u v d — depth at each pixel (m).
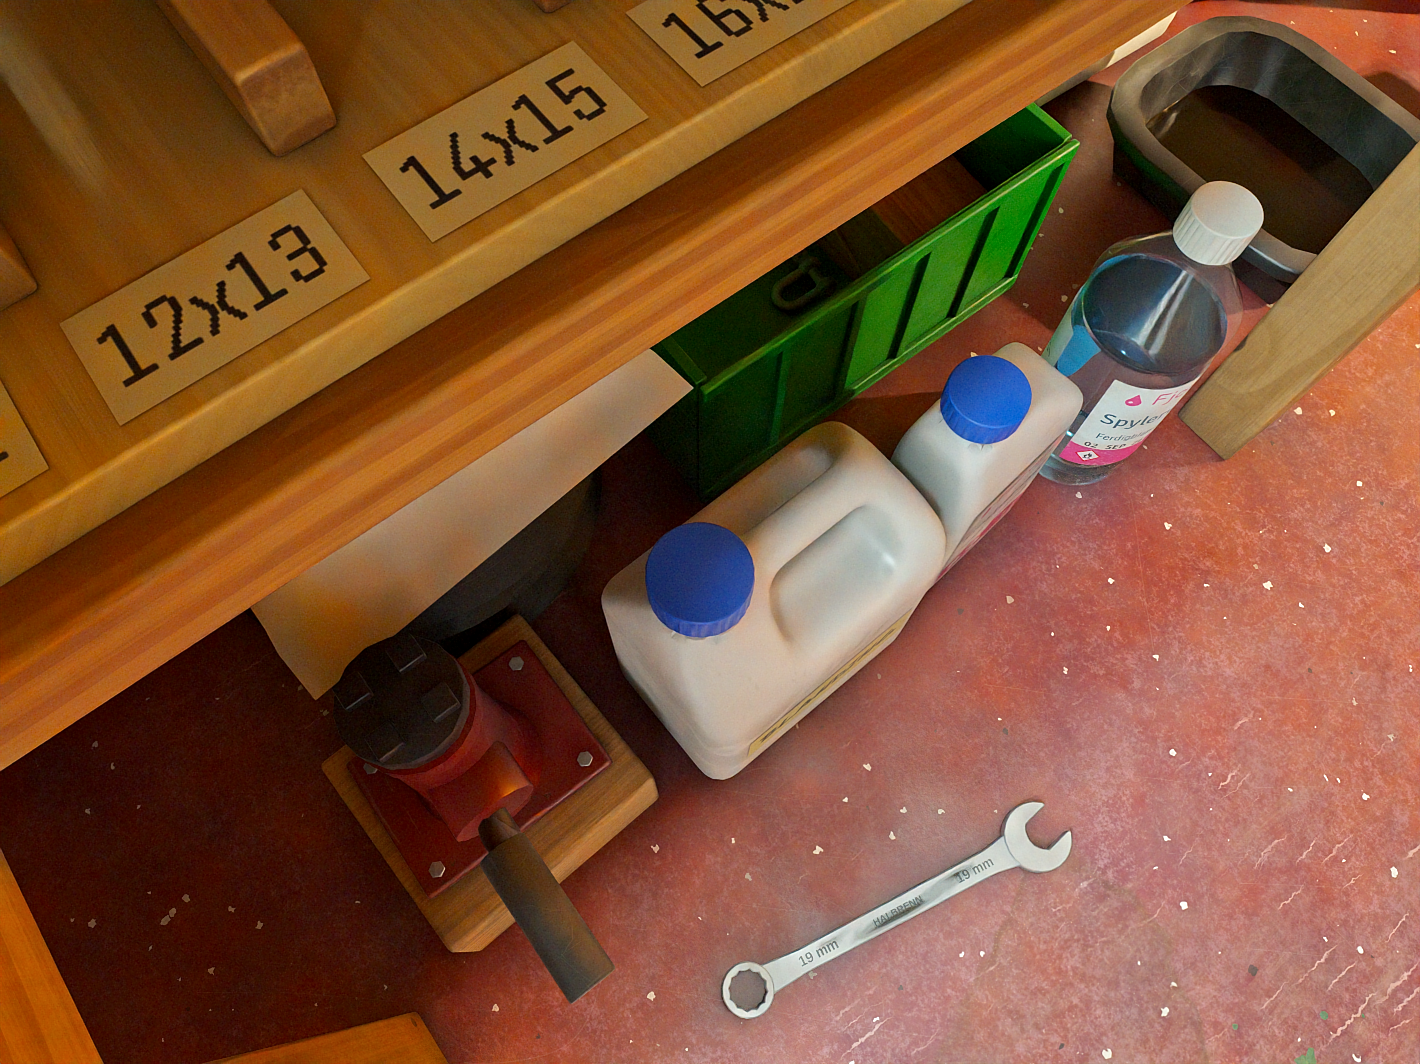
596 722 0.562
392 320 0.125
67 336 0.120
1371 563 0.673
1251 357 0.627
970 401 0.468
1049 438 0.542
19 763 0.622
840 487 0.463
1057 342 0.609
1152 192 0.771
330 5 0.142
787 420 0.683
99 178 0.130
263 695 0.639
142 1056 0.559
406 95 0.135
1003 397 0.469
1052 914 0.588
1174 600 0.663
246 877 0.596
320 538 0.134
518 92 0.135
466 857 0.527
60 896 0.592
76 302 0.122
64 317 0.121
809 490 0.466
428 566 0.459
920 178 0.694
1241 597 0.664
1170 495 0.692
